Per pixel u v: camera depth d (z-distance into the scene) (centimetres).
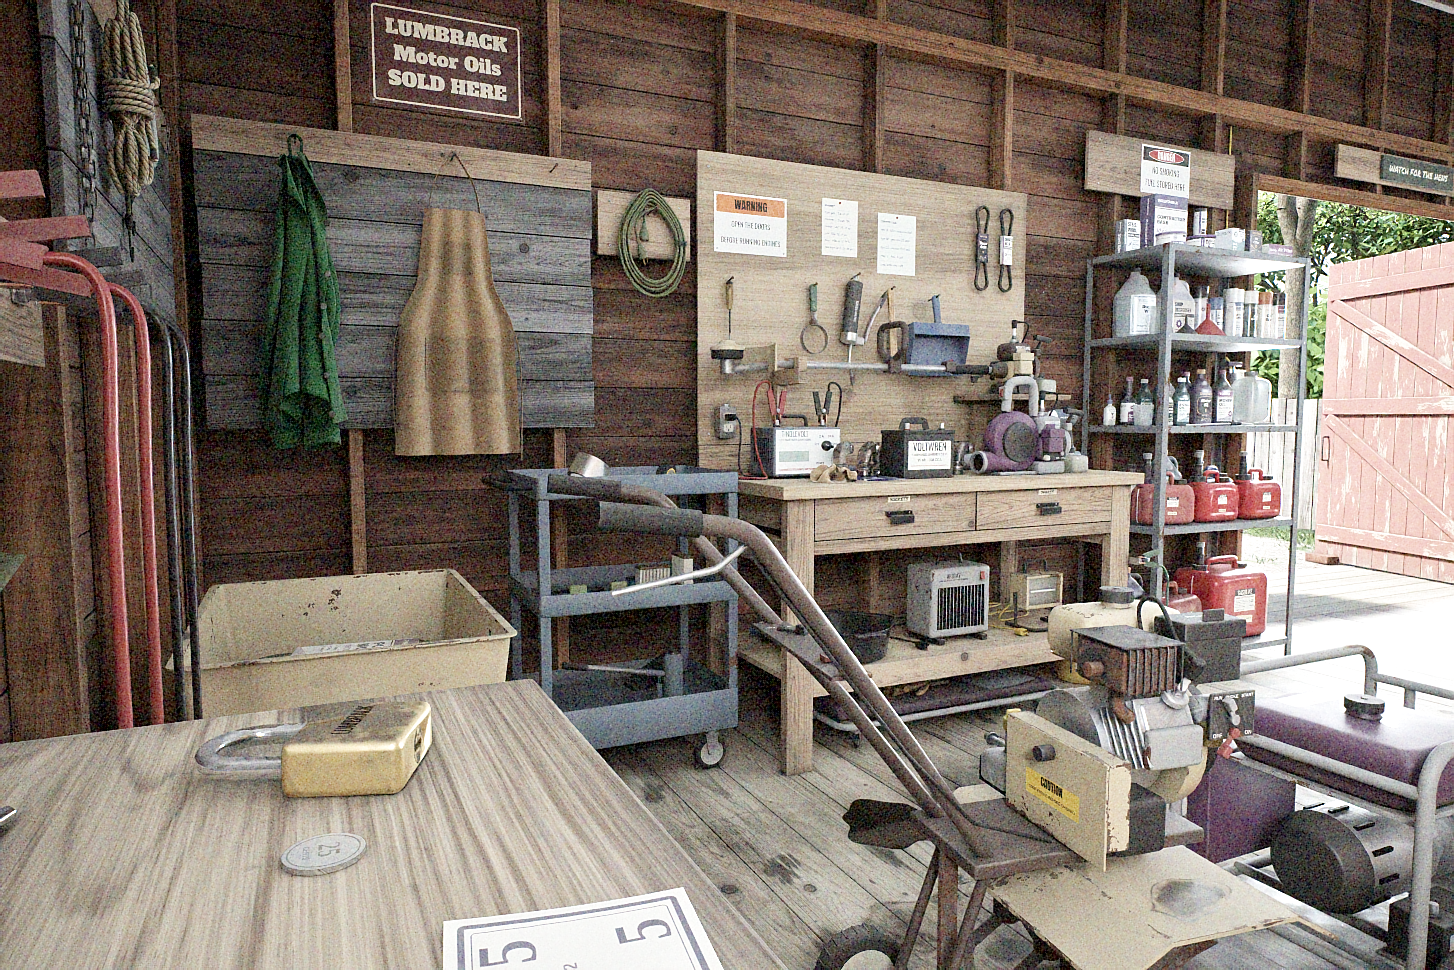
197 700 113.9
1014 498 295.7
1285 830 172.7
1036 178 376.6
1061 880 141.5
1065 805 137.8
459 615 217.3
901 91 345.5
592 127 296.5
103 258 93.6
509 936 23.6
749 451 317.3
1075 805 135.6
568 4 290.2
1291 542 391.0
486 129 282.5
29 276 78.3
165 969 22.5
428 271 263.1
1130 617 146.3
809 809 244.0
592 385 291.7
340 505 272.6
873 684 118.7
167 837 29.5
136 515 188.0
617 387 306.6
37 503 130.9
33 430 130.0
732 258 310.0
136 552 188.4
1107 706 142.9
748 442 317.7
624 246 289.2
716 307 308.8
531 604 250.6
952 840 140.9
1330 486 653.1
